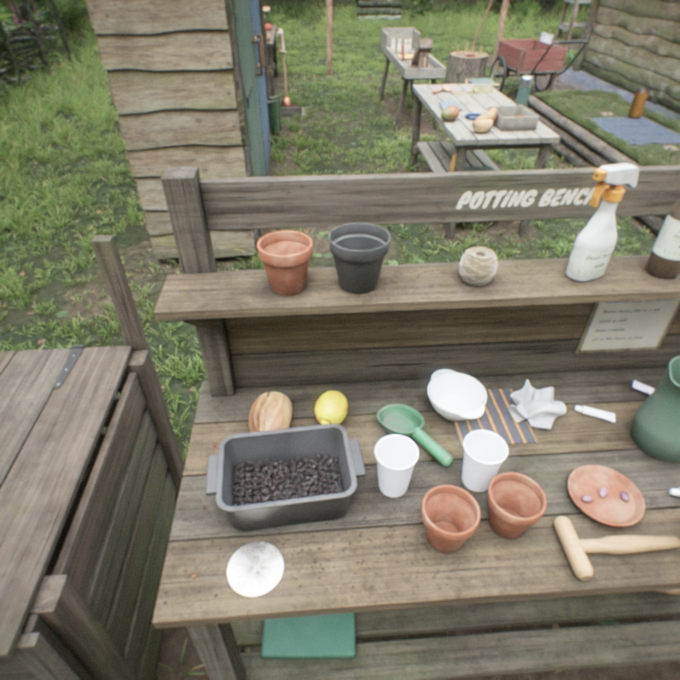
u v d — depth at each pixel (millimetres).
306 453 1084
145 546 1478
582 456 1120
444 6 14829
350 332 1198
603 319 1226
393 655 1283
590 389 1288
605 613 1366
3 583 938
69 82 7360
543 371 1329
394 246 3700
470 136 3348
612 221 942
